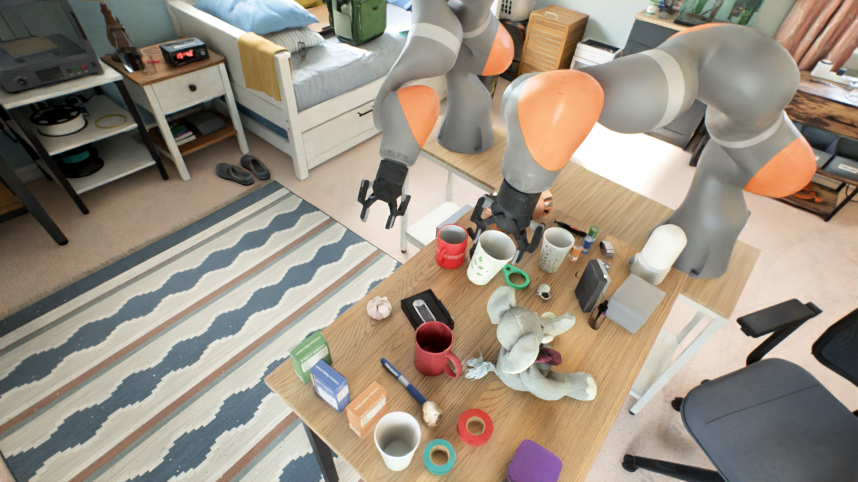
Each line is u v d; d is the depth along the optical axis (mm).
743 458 1148
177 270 2024
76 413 1540
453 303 1076
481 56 1399
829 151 2596
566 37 3186
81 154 2214
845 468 1148
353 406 774
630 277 1085
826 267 2359
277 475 1442
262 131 2693
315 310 1920
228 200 2404
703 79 796
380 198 1094
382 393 796
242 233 2224
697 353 1908
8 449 1448
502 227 834
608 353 1004
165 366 1684
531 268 1178
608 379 957
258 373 1691
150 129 2549
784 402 1261
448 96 1606
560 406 904
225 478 1425
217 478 1423
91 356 1694
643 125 733
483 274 889
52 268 1988
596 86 643
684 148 3114
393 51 2715
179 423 1537
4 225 2155
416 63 1060
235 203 2383
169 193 2411
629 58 714
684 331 1728
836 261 2398
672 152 3102
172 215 2288
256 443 1508
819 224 2622
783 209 2706
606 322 1067
